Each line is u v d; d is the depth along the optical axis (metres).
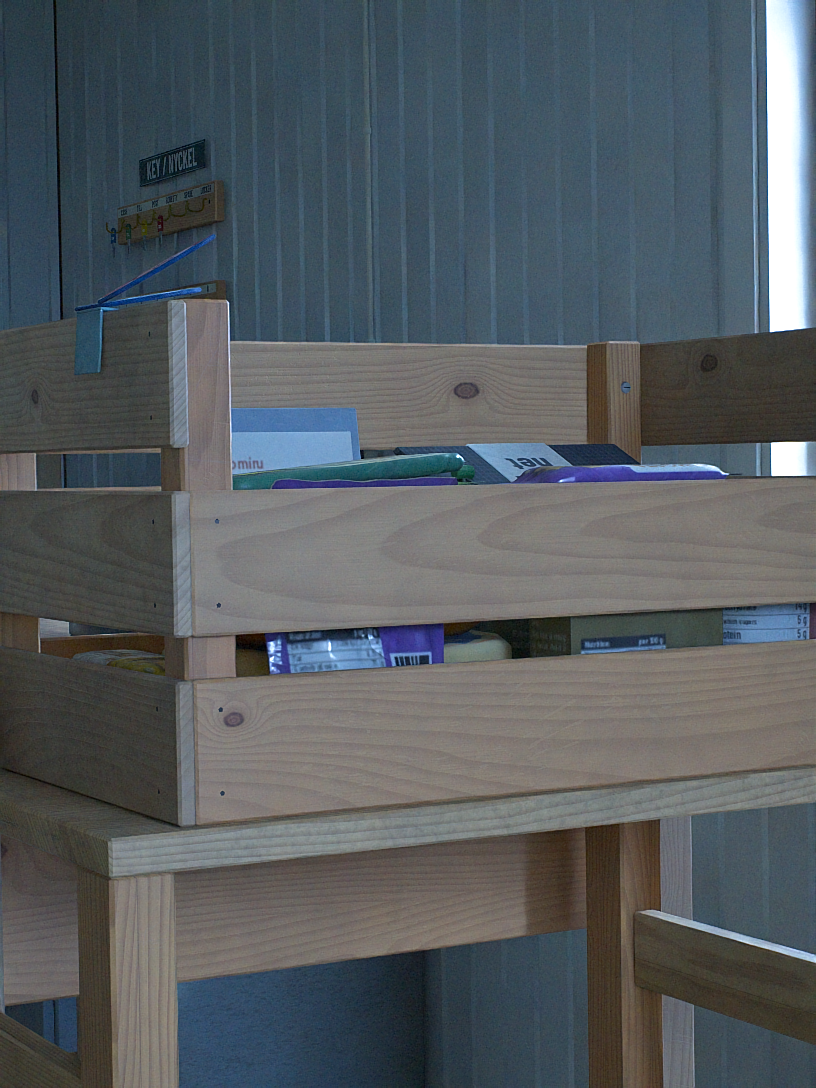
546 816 1.127
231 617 1.055
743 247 2.668
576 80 2.978
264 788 1.065
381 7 3.432
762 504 1.201
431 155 3.324
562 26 3.002
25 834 1.114
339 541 1.081
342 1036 3.323
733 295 2.688
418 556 1.102
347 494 1.083
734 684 1.195
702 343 1.436
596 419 1.496
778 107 2.641
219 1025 3.228
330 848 1.070
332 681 1.081
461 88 3.247
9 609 1.239
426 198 3.331
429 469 1.218
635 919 1.473
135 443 1.075
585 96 2.960
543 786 1.139
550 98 3.033
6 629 1.289
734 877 2.734
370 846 1.080
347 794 1.086
